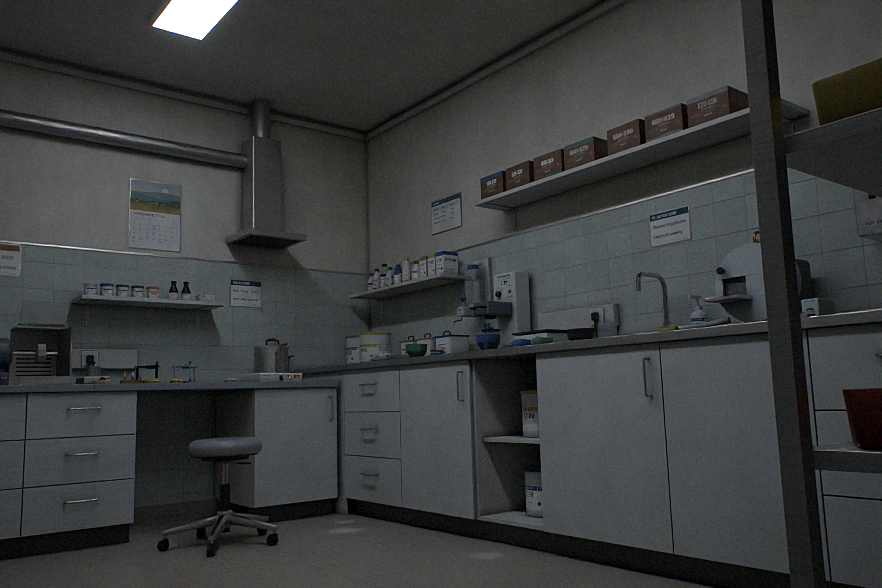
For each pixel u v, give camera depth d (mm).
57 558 3460
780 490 2388
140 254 4536
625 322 3647
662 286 3391
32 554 3552
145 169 4621
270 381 4480
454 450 3691
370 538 3697
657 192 3546
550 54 4167
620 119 3748
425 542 3553
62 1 3742
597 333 3782
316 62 4482
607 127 3811
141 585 2883
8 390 3493
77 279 4304
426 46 4318
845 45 2899
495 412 3687
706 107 3112
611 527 2906
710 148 3336
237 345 4846
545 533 3273
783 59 3092
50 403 3611
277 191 4939
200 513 4574
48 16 3881
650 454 2783
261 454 4233
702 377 2630
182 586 2845
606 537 2922
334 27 4069
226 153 4856
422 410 3918
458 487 3650
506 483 3676
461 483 3634
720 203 3278
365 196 5607
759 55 804
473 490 3569
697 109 3145
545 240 4110
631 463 2848
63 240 4286
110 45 4206
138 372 4207
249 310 4925
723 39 3317
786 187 791
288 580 2884
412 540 3612
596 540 2961
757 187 796
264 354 4561
